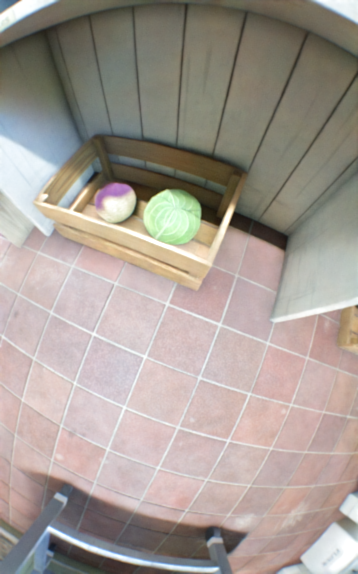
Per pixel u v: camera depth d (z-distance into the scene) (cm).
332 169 30.5
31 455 43.2
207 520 41.1
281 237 61.1
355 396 51.5
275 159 36.5
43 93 23.8
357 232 26.2
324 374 52.7
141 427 48.2
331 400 51.0
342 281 28.5
